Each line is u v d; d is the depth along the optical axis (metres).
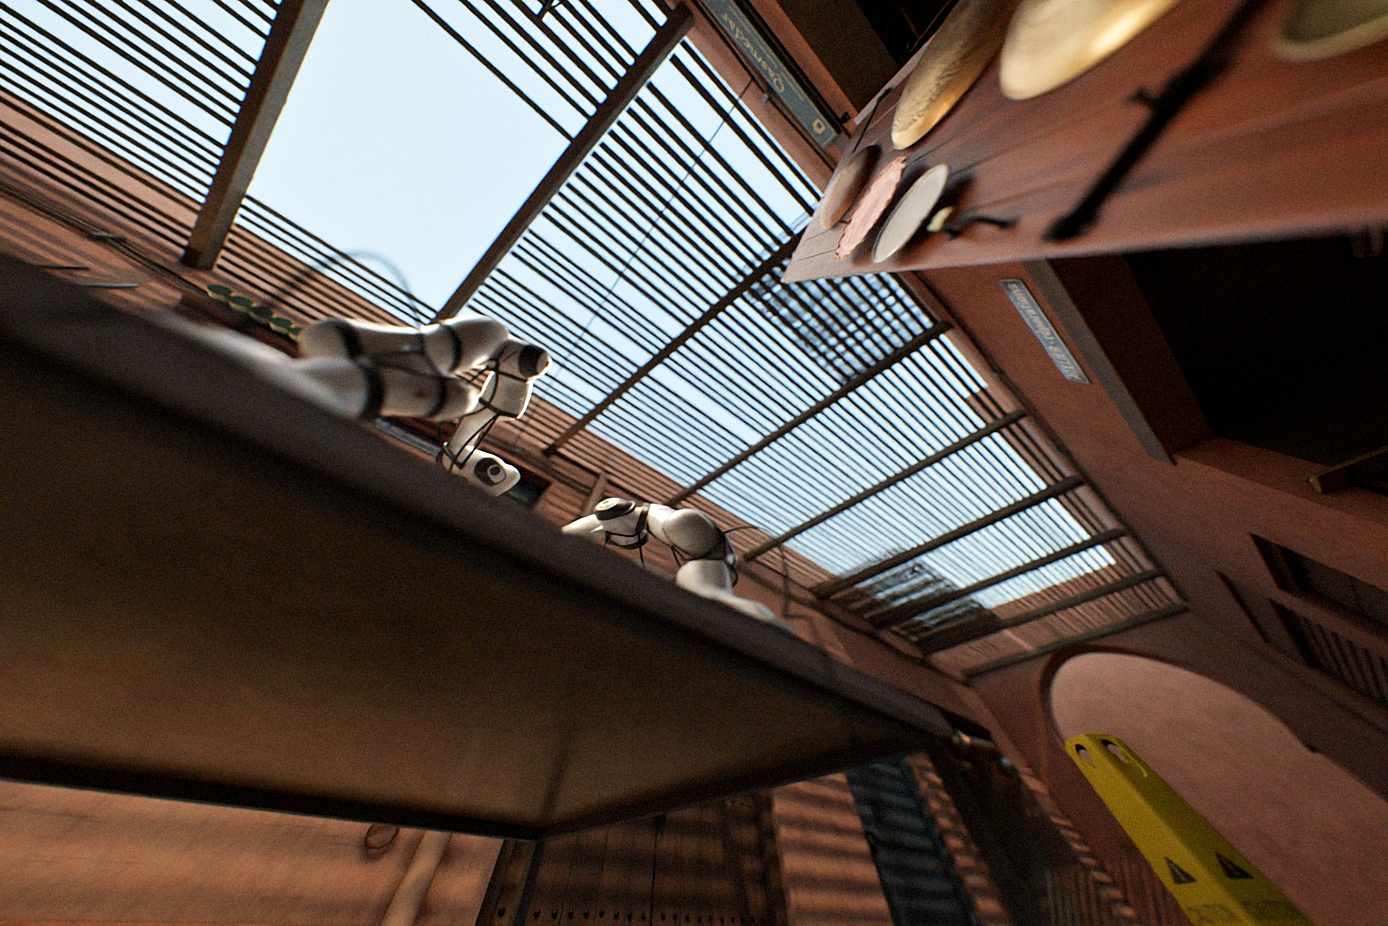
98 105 2.010
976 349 2.770
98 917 0.832
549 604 0.468
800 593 4.466
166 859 0.928
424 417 0.654
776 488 3.716
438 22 1.865
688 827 1.817
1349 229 1.587
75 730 0.654
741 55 1.780
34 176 2.156
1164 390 1.867
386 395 0.550
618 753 0.784
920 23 1.362
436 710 0.641
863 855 2.230
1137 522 3.507
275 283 2.759
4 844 0.828
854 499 3.737
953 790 0.654
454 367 0.743
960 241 0.672
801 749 0.796
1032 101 0.621
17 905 0.793
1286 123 0.317
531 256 2.477
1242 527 2.227
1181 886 0.823
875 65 1.498
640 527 1.085
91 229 2.109
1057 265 1.520
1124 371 1.801
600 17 1.868
